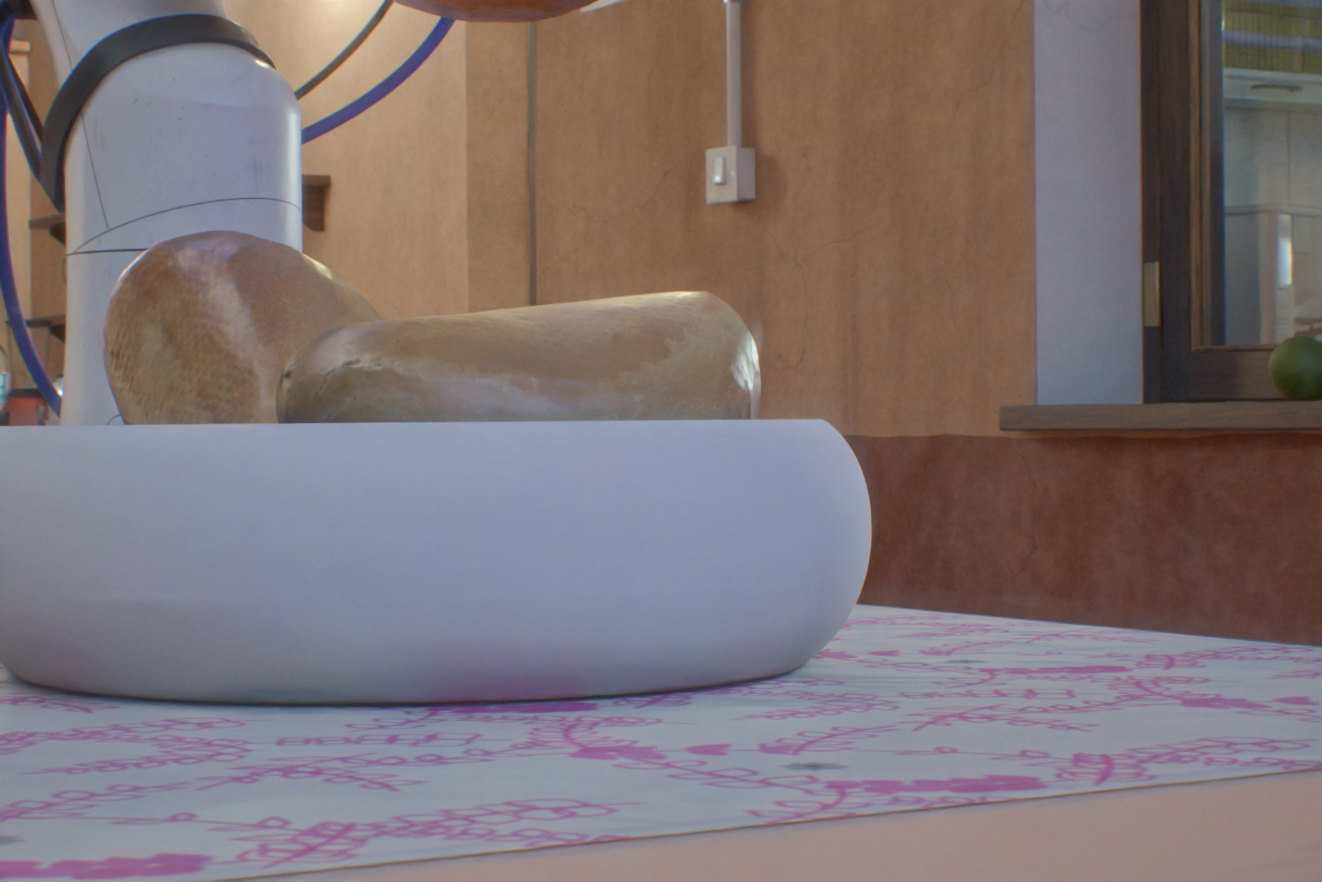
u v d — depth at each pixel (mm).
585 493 709
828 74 3757
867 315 3684
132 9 1265
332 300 839
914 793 544
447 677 709
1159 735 640
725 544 731
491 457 705
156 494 709
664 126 4132
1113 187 3446
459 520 698
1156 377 3445
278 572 698
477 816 518
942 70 3535
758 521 740
